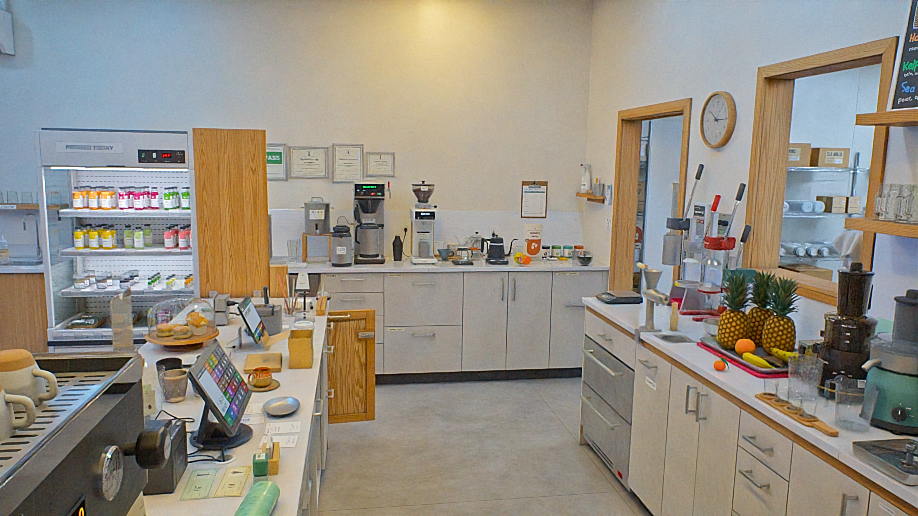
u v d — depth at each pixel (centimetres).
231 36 503.3
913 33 231.2
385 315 489.9
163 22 494.2
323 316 330.0
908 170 237.0
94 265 497.6
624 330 334.2
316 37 513.4
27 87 485.8
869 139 604.4
